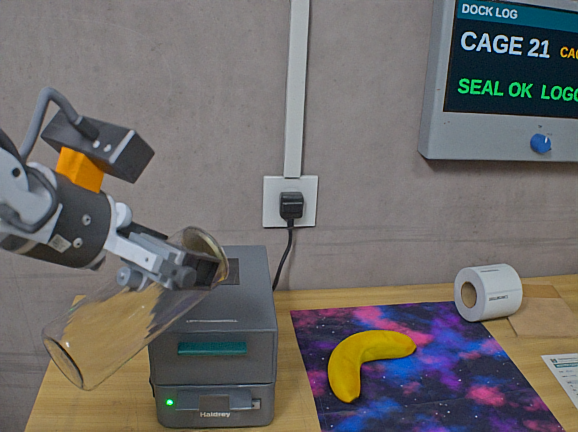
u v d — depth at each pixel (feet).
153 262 1.017
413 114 2.614
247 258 2.187
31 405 2.977
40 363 2.868
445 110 2.471
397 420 1.978
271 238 2.767
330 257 2.862
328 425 1.946
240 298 1.897
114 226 1.077
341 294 2.865
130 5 2.223
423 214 2.844
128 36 2.274
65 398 1.987
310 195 2.672
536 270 3.120
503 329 2.584
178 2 2.251
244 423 1.881
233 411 1.850
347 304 2.773
